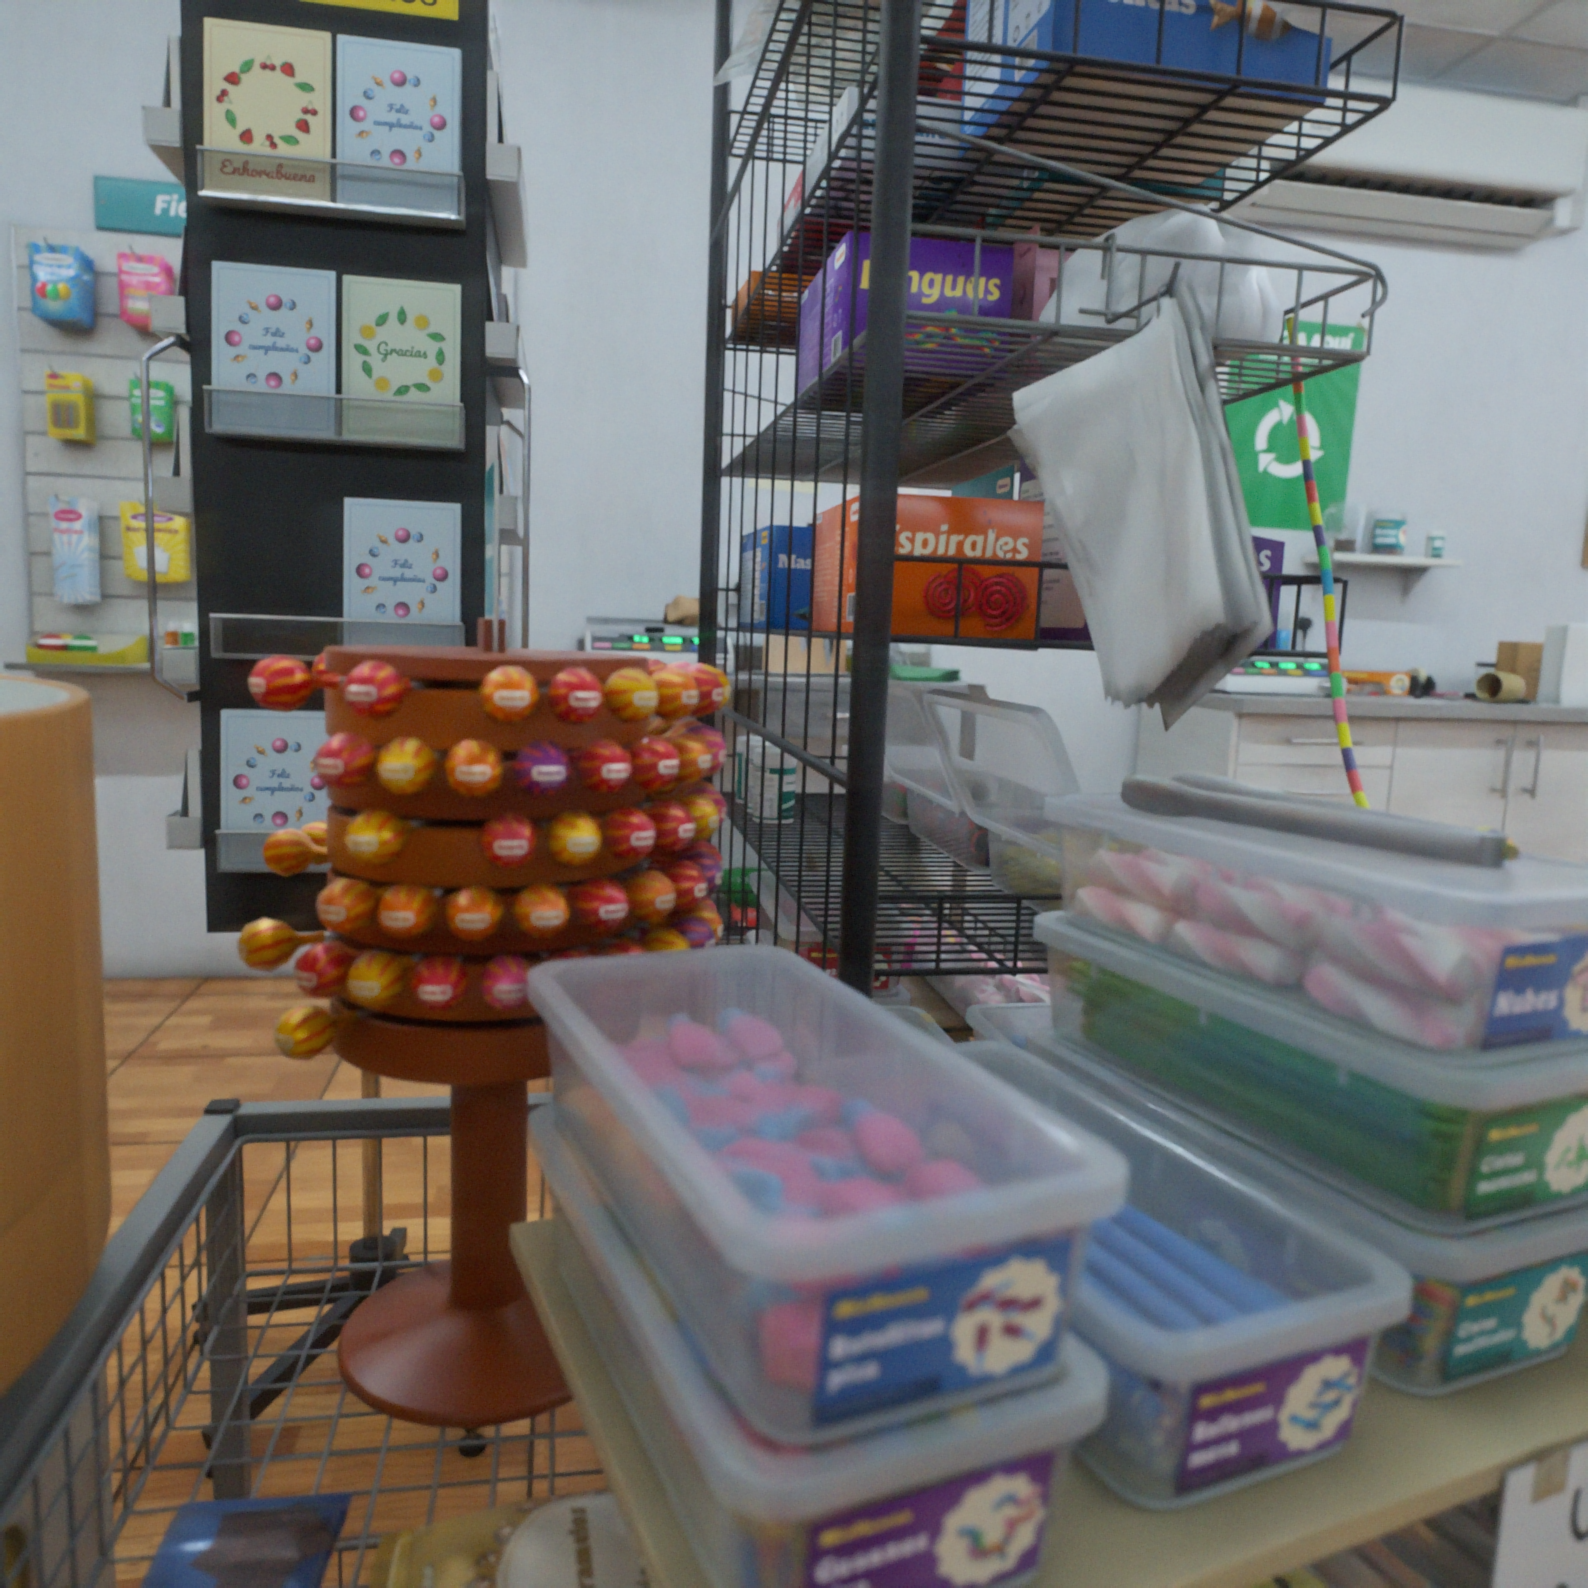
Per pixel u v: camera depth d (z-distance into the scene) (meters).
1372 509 3.593
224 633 1.290
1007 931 3.577
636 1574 0.493
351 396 1.247
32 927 0.437
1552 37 3.159
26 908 0.432
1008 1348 0.355
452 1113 0.683
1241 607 0.649
